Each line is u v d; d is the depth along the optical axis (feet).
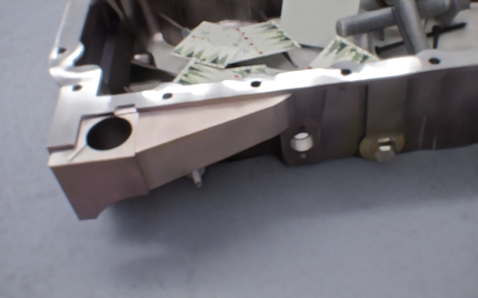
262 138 1.169
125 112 1.139
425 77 1.215
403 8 1.532
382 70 1.138
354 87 1.148
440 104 1.267
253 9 1.785
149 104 1.135
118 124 1.157
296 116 1.244
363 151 1.343
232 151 1.160
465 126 1.317
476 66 1.128
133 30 1.656
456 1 1.623
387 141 1.305
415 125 1.319
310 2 1.675
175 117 1.121
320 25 1.667
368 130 1.276
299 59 1.682
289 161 1.363
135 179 1.100
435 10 1.637
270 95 1.137
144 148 1.065
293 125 1.279
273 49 1.625
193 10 1.777
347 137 1.321
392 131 1.279
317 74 1.150
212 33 1.660
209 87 1.155
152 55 1.641
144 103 1.139
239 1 1.783
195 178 1.354
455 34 1.695
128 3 1.618
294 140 1.360
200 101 1.133
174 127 1.100
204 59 1.530
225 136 1.124
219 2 1.796
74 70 1.249
